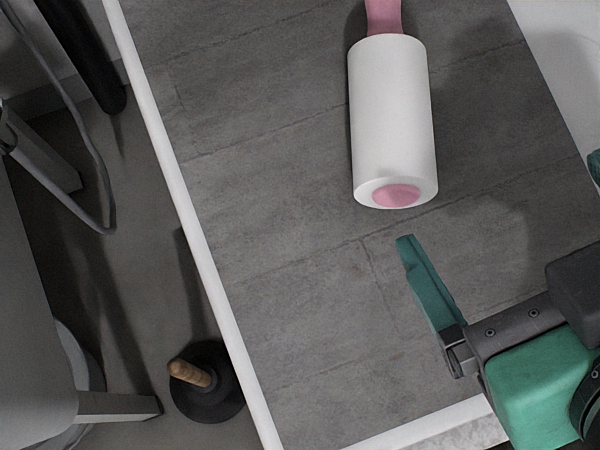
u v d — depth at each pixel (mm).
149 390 1463
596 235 584
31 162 801
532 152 597
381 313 573
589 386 347
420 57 563
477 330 382
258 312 572
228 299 574
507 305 574
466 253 581
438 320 409
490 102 605
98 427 1449
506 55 613
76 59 1311
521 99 606
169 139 598
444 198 590
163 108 603
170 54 612
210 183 592
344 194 590
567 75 613
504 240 583
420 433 559
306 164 595
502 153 597
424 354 567
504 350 372
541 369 357
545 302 381
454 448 637
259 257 581
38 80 1441
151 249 1516
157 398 1450
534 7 624
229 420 1452
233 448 1442
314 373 564
